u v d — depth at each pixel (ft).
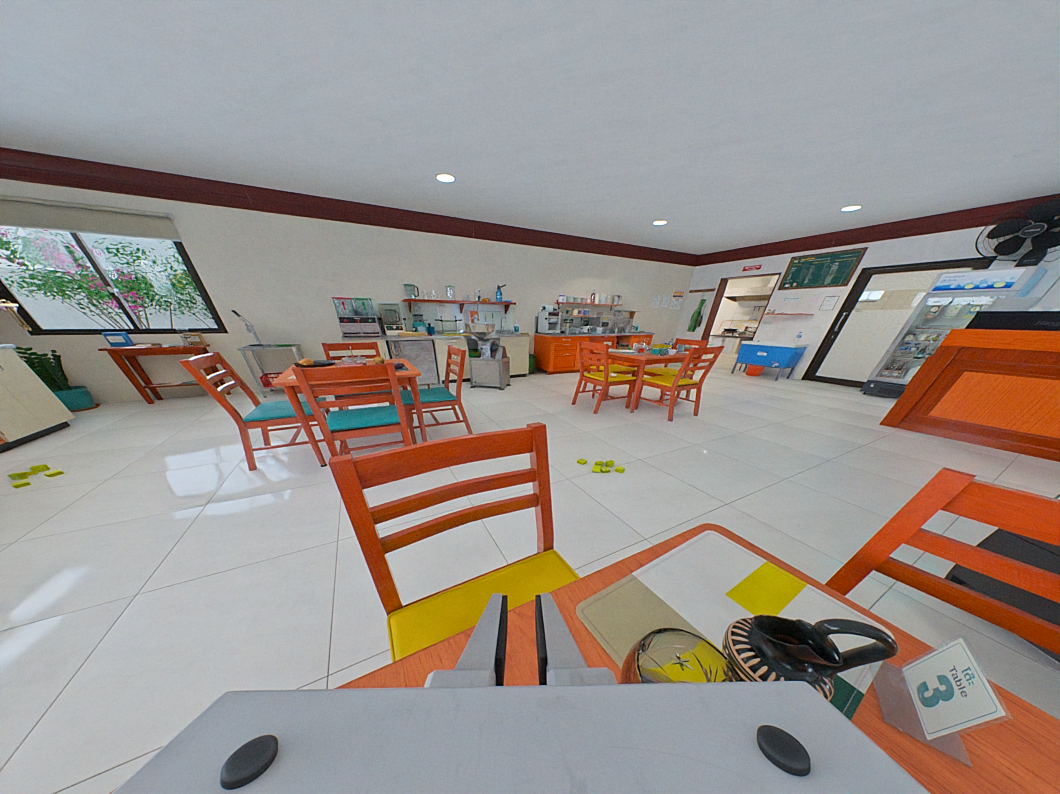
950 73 4.757
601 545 4.191
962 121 5.894
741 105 5.529
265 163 7.899
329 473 5.988
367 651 2.838
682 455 6.968
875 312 13.144
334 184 9.130
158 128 6.447
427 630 1.862
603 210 11.065
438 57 4.581
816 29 4.064
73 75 5.022
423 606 2.031
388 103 5.594
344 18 3.995
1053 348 6.574
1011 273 9.317
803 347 14.968
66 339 9.330
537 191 9.454
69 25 4.141
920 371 8.245
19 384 7.160
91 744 2.207
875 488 5.700
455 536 4.327
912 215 11.179
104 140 6.927
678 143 6.758
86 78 5.083
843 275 13.623
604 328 18.449
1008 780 0.771
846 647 1.077
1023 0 3.665
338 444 7.322
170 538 4.220
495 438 2.021
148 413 9.373
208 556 3.917
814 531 4.522
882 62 4.570
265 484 5.577
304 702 0.169
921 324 11.910
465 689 0.177
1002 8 3.761
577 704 0.168
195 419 8.902
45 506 4.874
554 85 5.107
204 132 6.570
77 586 3.468
